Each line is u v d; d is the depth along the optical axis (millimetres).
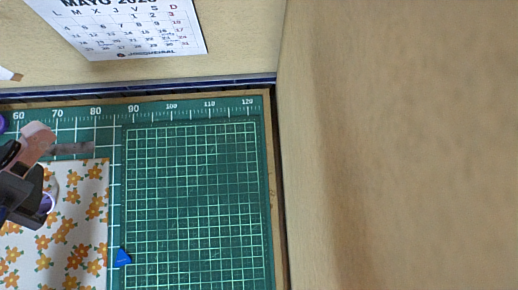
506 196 98
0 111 869
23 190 452
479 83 106
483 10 103
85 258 797
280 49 727
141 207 821
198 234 809
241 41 702
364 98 214
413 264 159
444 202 130
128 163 842
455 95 119
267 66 830
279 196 1033
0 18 574
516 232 95
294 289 742
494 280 105
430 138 137
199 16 604
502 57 96
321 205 377
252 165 844
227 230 812
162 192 829
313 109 390
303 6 413
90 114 869
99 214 818
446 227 130
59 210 819
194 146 852
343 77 259
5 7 546
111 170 841
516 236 95
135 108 874
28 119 865
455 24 117
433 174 137
